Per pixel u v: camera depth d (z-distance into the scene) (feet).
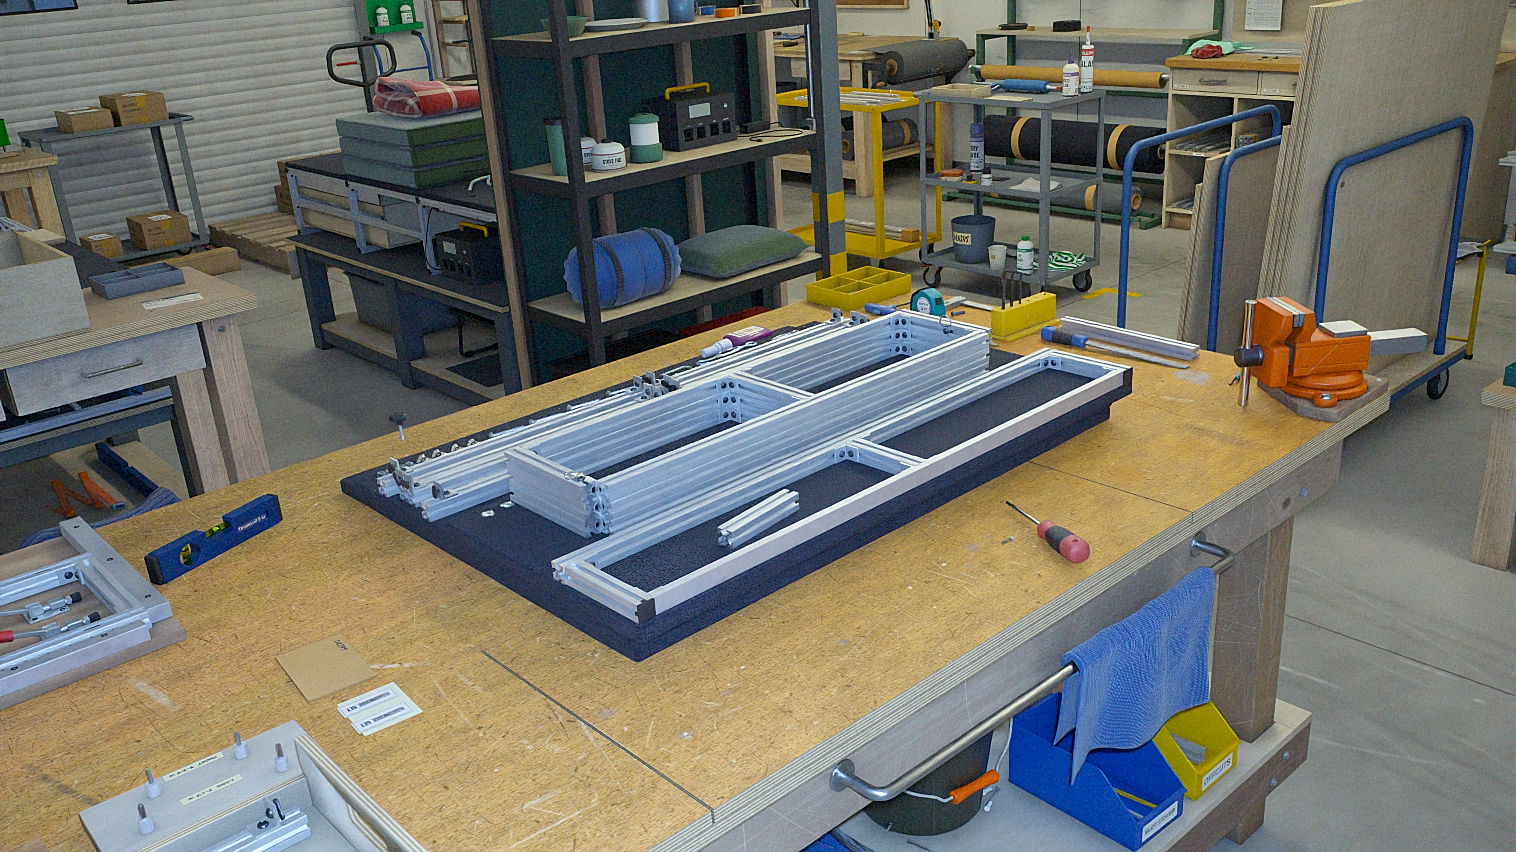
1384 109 11.972
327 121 28.114
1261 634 7.610
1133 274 20.445
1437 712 9.342
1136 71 23.335
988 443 6.236
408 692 5.020
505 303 14.841
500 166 13.860
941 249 22.688
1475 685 9.619
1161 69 24.380
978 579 5.566
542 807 4.311
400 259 17.210
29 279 9.803
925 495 5.963
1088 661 5.530
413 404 16.913
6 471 14.478
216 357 11.031
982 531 5.986
